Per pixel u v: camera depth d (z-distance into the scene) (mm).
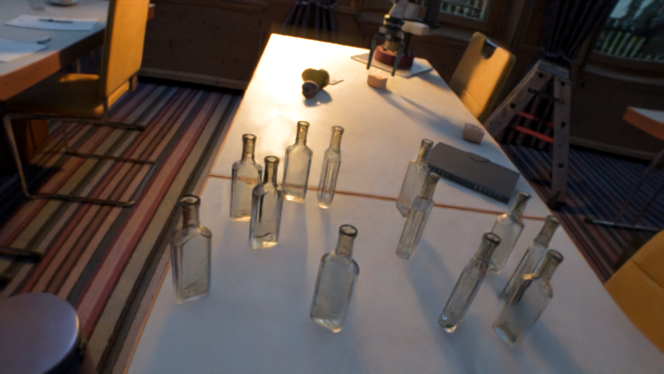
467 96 1486
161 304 510
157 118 2606
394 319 551
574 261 732
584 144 3350
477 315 581
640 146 3371
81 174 1960
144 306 1381
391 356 500
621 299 725
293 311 535
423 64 1804
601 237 2259
